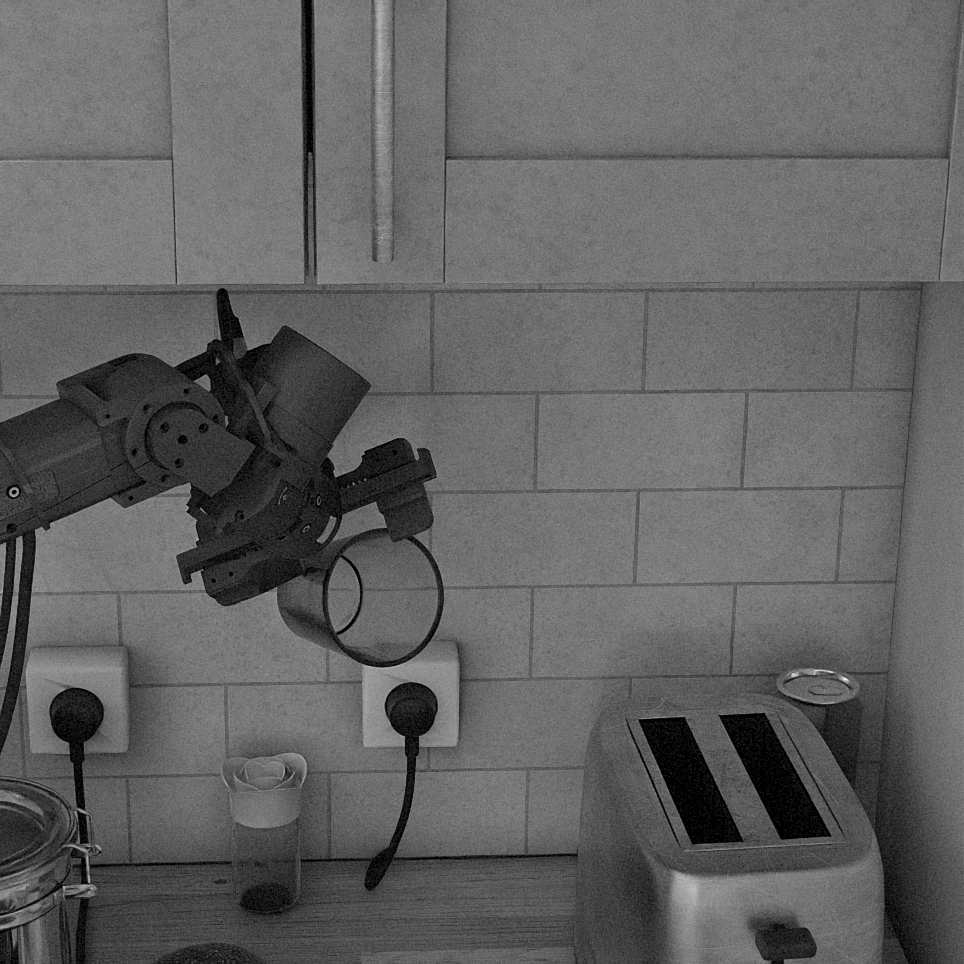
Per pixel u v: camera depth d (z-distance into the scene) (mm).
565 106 1264
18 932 1385
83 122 1248
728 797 1489
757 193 1281
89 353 1621
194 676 1716
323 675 1723
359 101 1247
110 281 1273
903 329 1656
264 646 1711
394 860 1783
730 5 1250
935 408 1614
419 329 1631
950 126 1280
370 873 1746
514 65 1253
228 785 1685
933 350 1617
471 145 1268
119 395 1285
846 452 1687
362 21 1231
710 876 1405
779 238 1291
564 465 1676
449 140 1266
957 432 1559
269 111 1245
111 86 1242
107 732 1684
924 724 1652
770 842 1438
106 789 1745
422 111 1251
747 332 1649
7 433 1266
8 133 1248
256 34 1230
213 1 1222
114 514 1665
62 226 1260
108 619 1695
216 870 1765
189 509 1341
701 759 1546
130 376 1292
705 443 1677
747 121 1274
